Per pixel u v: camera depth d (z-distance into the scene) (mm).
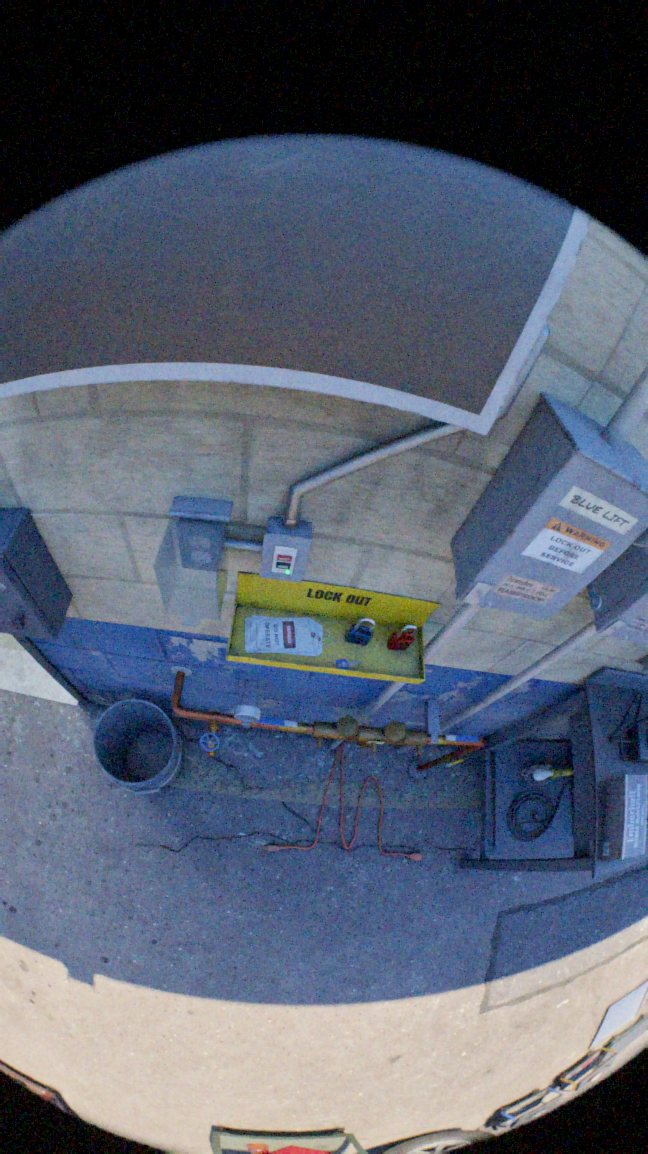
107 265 150
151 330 217
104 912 1283
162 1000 1145
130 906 1321
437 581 714
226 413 431
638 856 820
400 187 96
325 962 1343
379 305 199
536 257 123
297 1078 1018
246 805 1589
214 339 231
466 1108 839
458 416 281
